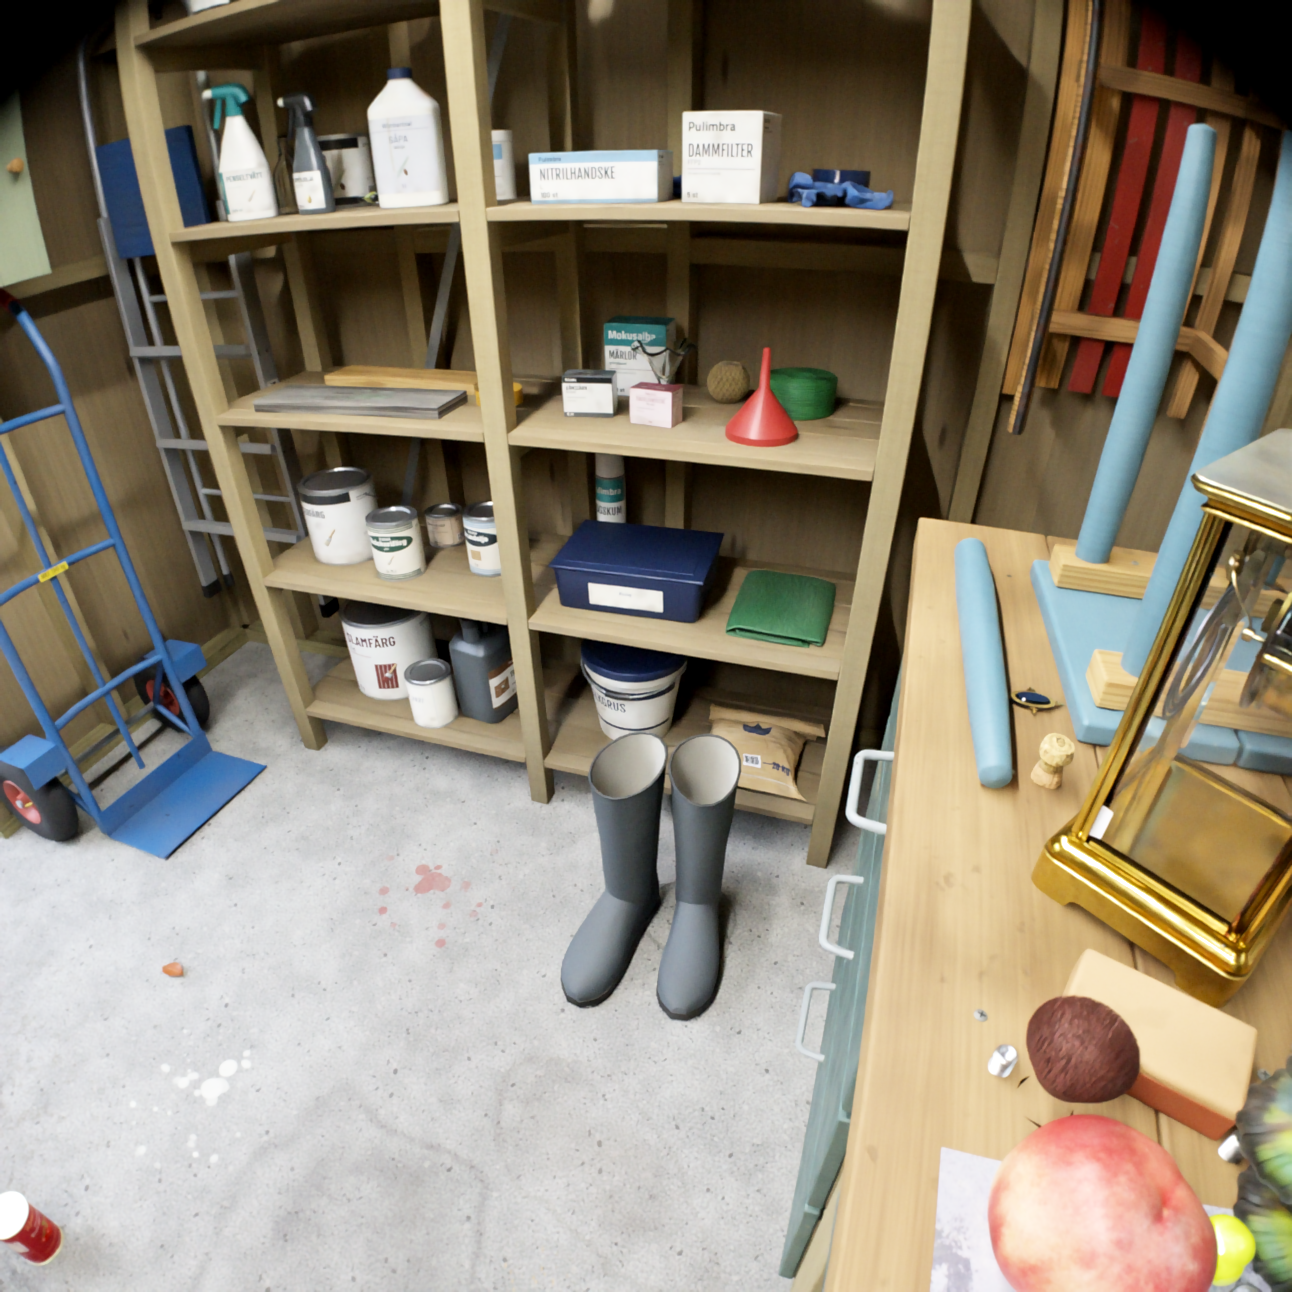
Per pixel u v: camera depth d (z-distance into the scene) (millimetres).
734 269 1448
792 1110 1245
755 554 1788
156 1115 1228
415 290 1597
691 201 1098
